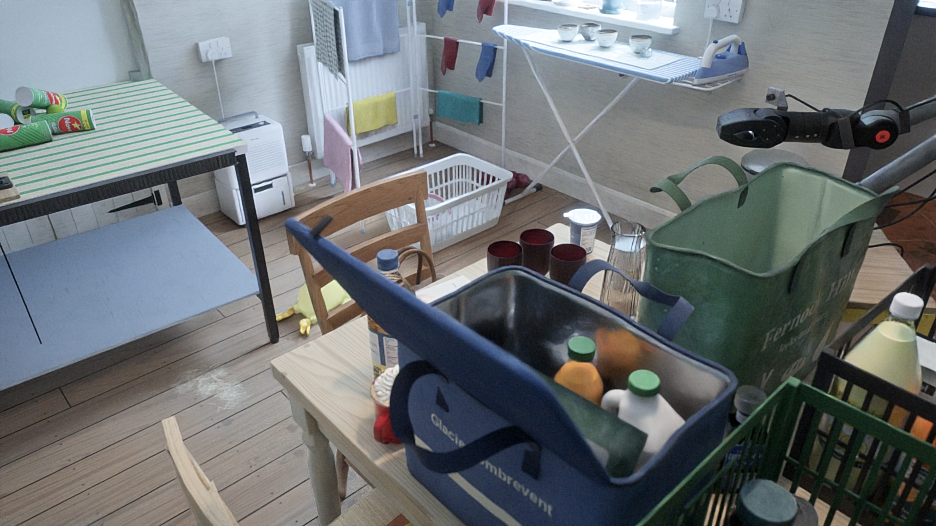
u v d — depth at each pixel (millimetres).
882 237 1670
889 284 1494
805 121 1467
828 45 2481
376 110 3830
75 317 2392
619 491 745
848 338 1021
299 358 1361
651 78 2607
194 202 3478
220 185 3395
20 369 2158
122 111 2504
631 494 756
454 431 934
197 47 3209
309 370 1330
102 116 2460
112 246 2815
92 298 2492
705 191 3071
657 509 741
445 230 3329
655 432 889
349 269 704
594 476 691
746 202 1281
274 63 3498
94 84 2767
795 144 2695
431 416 974
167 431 1016
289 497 2003
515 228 3384
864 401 944
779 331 1092
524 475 851
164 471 2094
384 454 1144
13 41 2547
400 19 3902
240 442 2191
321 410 1235
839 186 1239
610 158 3410
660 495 823
